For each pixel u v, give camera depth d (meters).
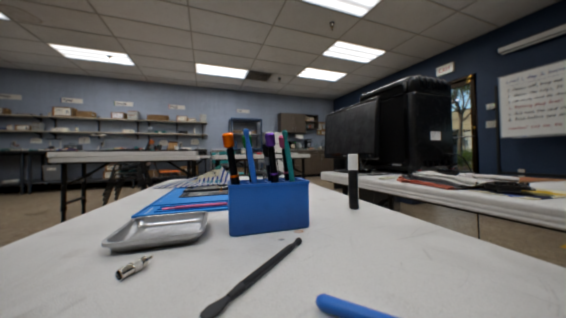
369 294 0.166
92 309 0.154
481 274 0.191
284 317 0.144
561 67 2.530
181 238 0.253
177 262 0.220
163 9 2.889
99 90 5.260
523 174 2.834
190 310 0.151
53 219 2.484
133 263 0.199
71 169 5.024
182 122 5.788
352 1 2.788
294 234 0.293
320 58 4.439
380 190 0.845
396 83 1.111
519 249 1.546
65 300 0.164
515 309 0.148
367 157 1.089
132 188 4.848
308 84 6.076
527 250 1.529
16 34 3.417
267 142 0.301
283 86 6.220
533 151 3.070
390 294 0.165
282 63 4.641
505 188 0.529
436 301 0.157
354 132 1.205
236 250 0.246
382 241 0.265
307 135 7.373
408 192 0.726
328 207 0.438
